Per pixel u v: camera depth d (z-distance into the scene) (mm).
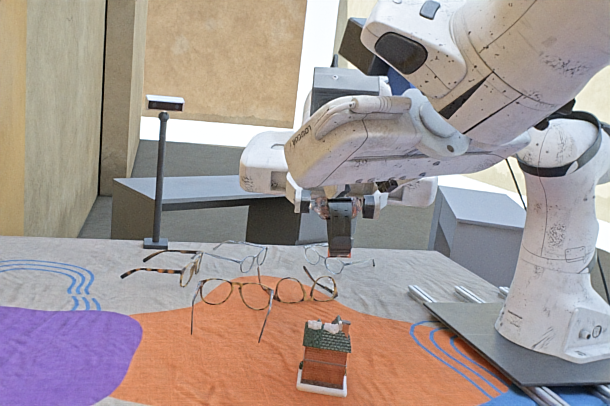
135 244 1322
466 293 1145
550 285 875
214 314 965
